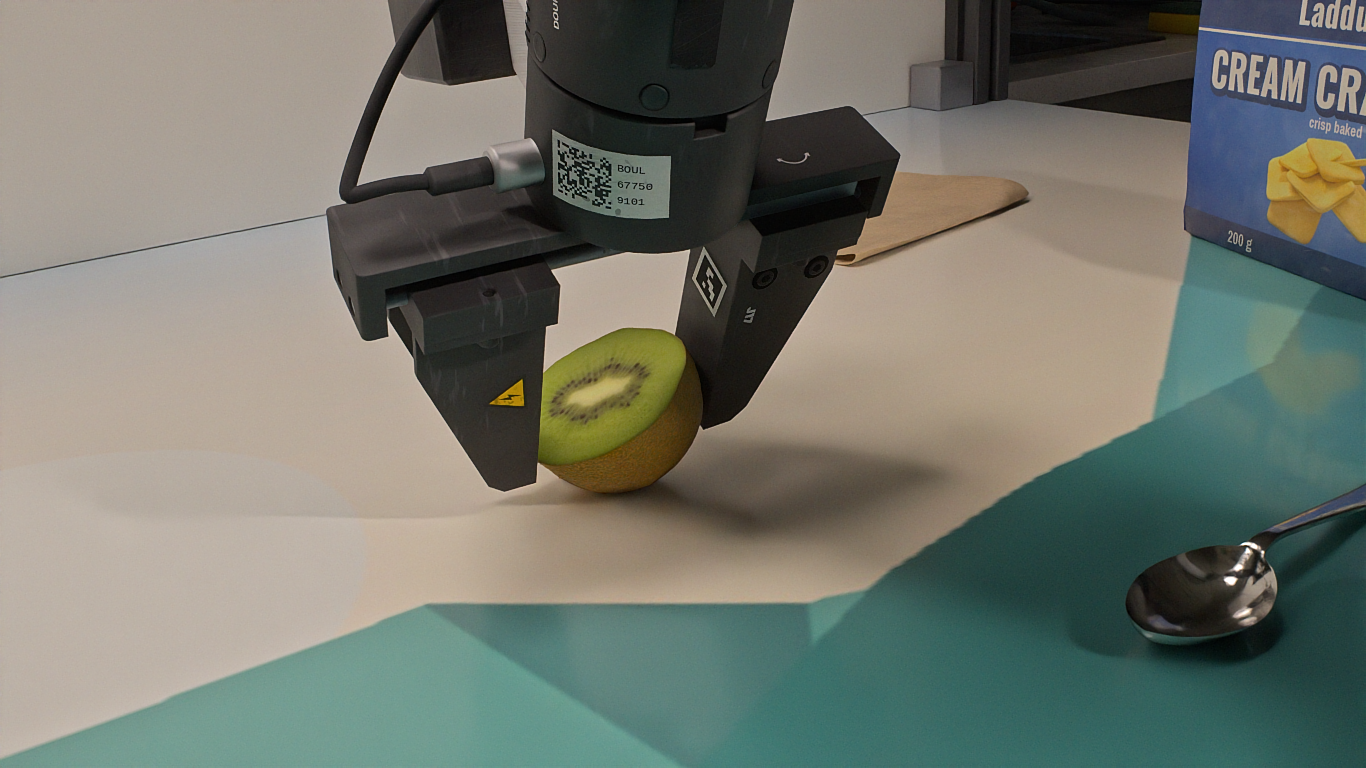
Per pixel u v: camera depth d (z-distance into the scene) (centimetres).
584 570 31.2
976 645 26.9
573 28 22.9
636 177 24.9
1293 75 48.0
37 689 27.7
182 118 68.1
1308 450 34.7
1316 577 28.4
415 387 44.8
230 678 27.7
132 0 64.8
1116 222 59.7
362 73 72.8
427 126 76.1
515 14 29.2
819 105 92.3
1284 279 49.5
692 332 34.6
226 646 29.0
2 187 64.2
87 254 67.6
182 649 29.0
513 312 26.9
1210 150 54.0
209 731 25.8
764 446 37.7
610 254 28.8
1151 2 154.7
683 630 28.3
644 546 32.2
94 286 62.2
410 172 76.4
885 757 23.6
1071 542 30.8
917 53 96.0
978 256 55.7
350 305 26.4
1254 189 51.5
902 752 23.7
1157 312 46.8
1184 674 25.3
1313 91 47.1
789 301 33.1
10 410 45.5
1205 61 53.3
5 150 63.7
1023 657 26.3
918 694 25.4
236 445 40.7
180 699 27.0
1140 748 23.2
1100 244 56.2
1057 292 50.0
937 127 87.7
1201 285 49.5
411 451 39.2
